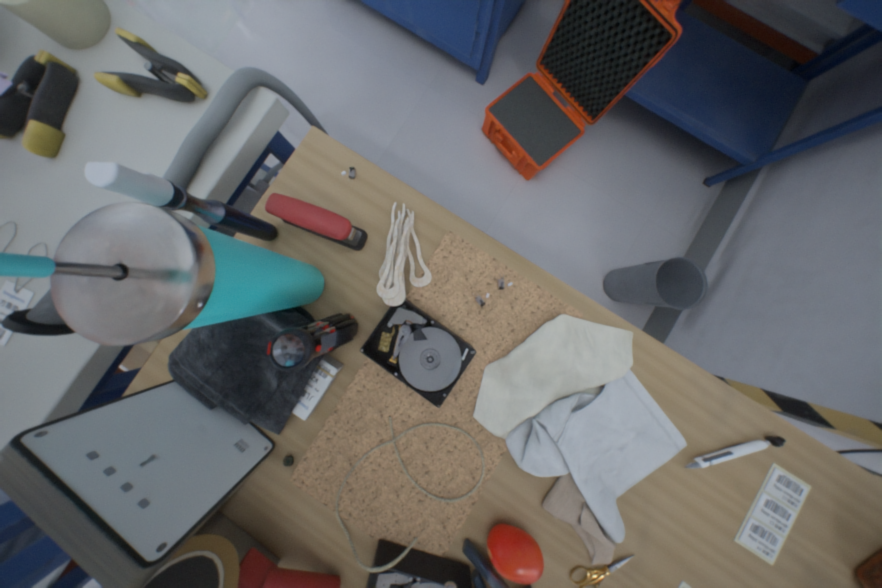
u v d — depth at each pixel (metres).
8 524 0.253
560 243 1.101
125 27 0.307
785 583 0.282
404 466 0.286
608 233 1.105
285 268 0.217
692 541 0.285
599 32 0.776
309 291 0.265
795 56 1.048
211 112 0.274
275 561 0.278
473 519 0.286
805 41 1.011
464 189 1.117
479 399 0.290
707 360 0.793
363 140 1.132
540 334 0.286
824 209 0.744
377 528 0.283
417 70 1.157
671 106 0.959
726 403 0.296
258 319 0.266
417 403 0.292
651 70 0.968
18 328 0.231
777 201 0.877
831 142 0.830
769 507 0.286
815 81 1.010
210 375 0.262
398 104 1.145
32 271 0.094
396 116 1.141
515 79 1.156
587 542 0.273
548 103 1.012
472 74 1.157
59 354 0.279
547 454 0.250
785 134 0.996
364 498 0.285
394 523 0.283
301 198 0.313
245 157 0.310
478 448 0.286
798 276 0.709
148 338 0.122
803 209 0.792
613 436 0.273
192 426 0.245
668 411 0.296
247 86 0.287
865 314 0.566
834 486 0.290
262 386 0.278
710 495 0.289
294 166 0.316
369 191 0.314
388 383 0.294
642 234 1.105
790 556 0.285
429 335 0.276
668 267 0.915
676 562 0.284
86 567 0.156
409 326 0.276
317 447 0.289
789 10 0.977
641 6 0.673
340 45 1.165
